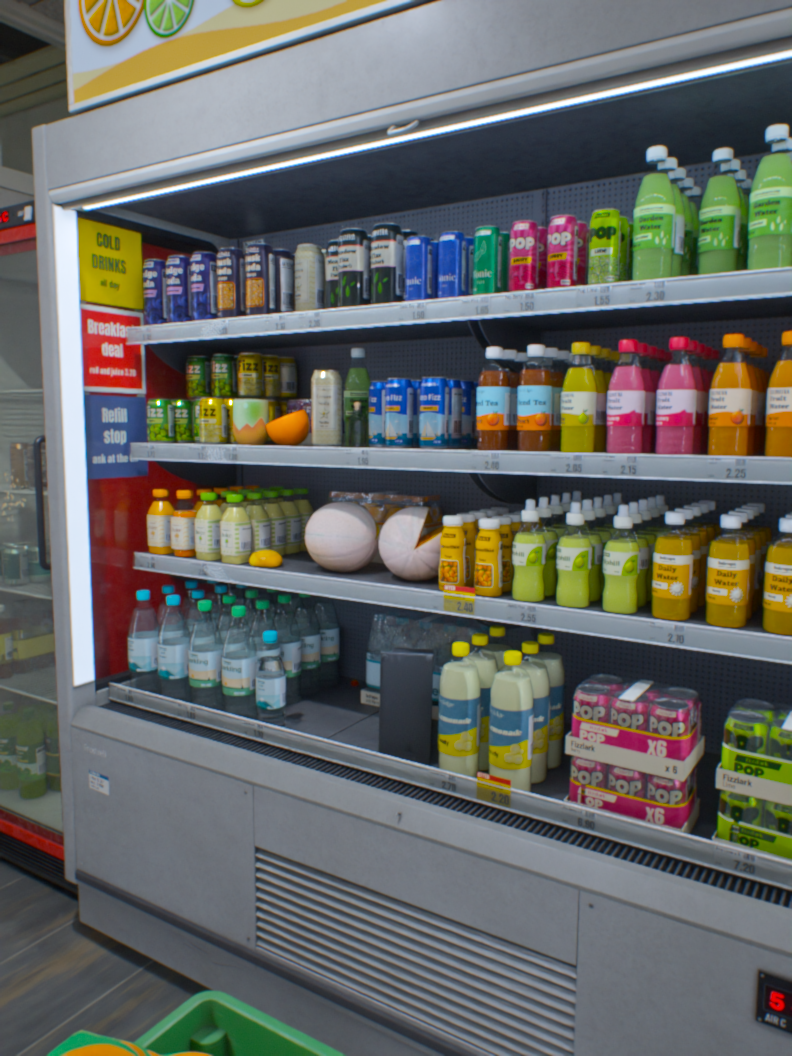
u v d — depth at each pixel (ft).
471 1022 4.635
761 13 3.337
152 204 6.350
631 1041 4.083
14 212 6.609
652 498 5.204
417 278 5.189
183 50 5.023
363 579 5.734
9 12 8.506
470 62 4.039
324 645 6.922
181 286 6.362
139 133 5.331
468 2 4.014
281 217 6.724
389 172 5.521
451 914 4.597
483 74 4.009
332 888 5.104
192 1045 1.706
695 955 3.864
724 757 4.233
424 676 5.321
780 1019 3.668
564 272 4.671
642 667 6.028
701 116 4.502
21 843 7.659
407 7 4.210
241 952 5.527
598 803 4.570
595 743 4.559
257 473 7.631
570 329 5.810
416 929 4.791
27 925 6.958
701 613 4.733
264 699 5.875
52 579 6.315
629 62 3.653
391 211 6.519
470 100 4.083
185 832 5.758
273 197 6.138
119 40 5.314
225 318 6.103
